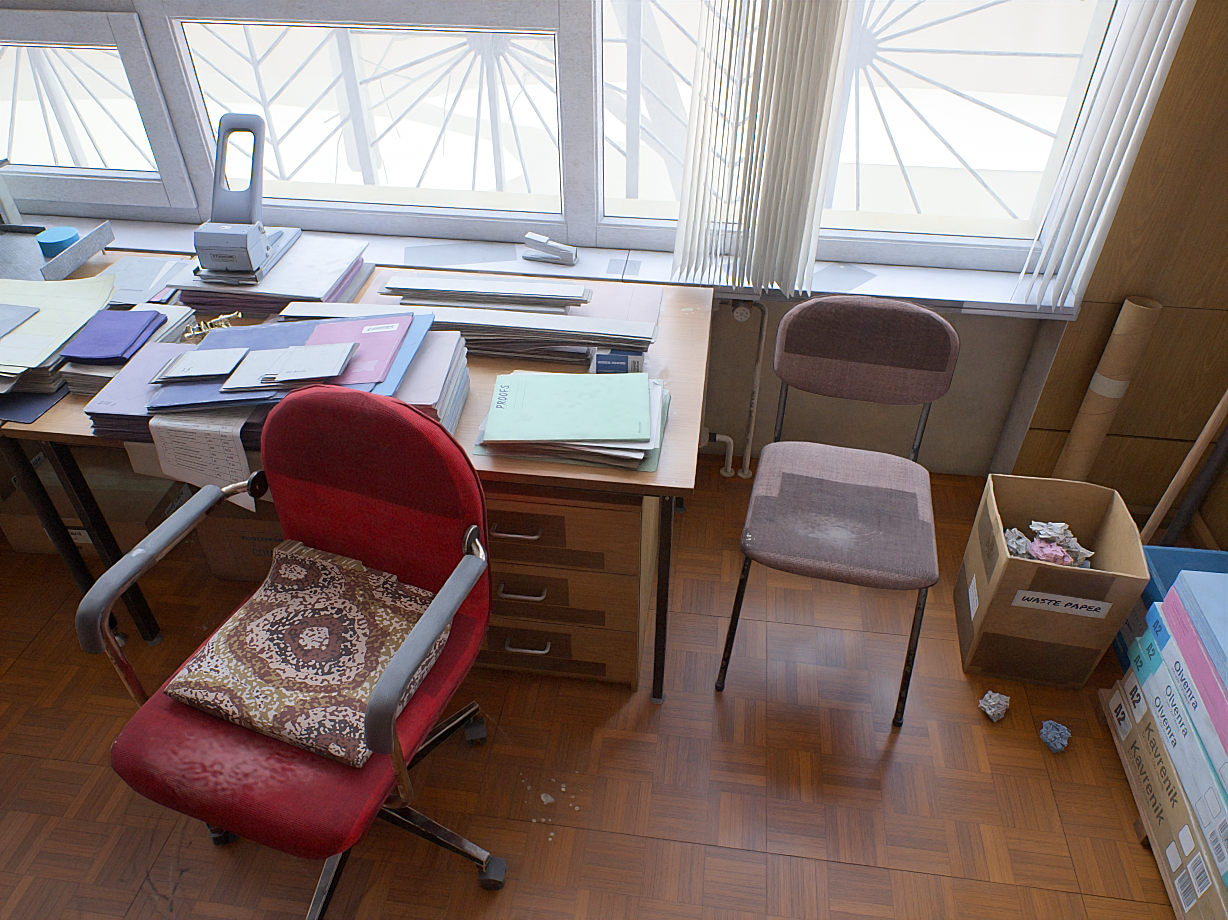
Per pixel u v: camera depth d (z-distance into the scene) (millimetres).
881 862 1795
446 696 1510
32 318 1921
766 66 1844
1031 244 2237
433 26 2094
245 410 1667
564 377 1811
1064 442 2440
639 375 1808
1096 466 2475
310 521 1637
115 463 2579
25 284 2037
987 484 2112
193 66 2256
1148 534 2227
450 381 1701
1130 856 1803
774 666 2179
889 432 2691
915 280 2241
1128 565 1962
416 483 1486
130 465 2571
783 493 1970
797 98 1852
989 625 2036
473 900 1737
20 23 2200
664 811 1882
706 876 1773
